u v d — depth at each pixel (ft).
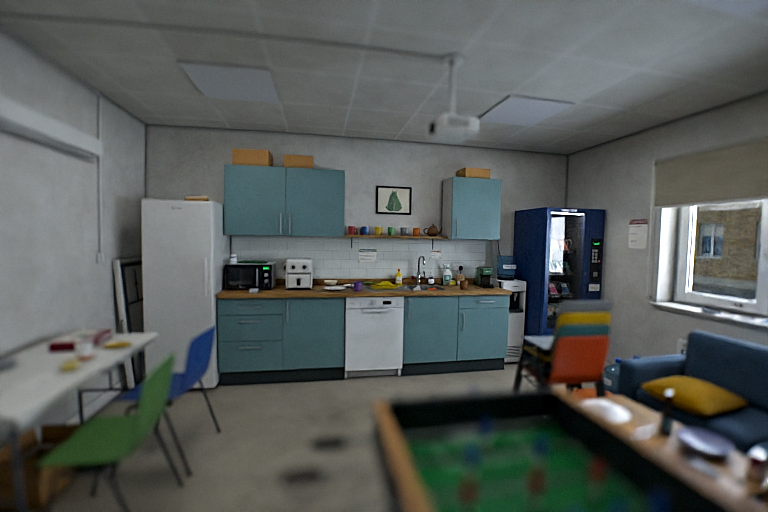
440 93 8.748
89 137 8.048
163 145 11.526
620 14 5.399
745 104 8.161
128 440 5.227
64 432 6.517
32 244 6.760
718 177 8.676
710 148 9.006
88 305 8.565
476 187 12.689
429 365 12.002
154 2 5.315
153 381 5.112
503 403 4.270
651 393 7.300
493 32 6.066
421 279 13.513
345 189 12.808
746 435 5.774
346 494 6.218
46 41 6.319
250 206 11.208
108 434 5.356
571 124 10.750
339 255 12.881
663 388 7.086
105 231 9.277
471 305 11.999
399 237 12.571
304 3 5.387
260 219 11.293
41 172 6.960
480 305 12.065
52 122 6.837
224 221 11.080
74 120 7.921
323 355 11.100
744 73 7.000
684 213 10.286
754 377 6.639
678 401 6.726
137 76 7.892
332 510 5.826
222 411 9.108
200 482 6.387
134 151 10.722
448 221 12.893
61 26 5.863
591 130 11.253
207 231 9.968
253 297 10.452
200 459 7.071
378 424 3.777
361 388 10.785
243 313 10.546
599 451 3.683
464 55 6.881
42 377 5.225
